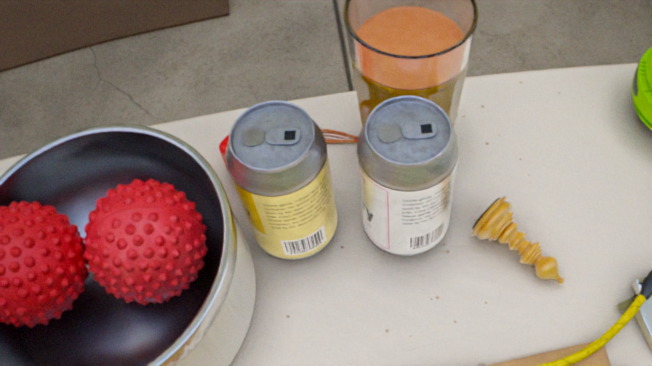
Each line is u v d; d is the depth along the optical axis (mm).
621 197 534
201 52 1486
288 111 407
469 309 497
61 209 479
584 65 1511
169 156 461
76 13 1518
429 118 409
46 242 399
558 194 532
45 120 1416
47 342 460
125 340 469
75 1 1532
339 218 517
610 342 493
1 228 386
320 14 1534
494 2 1567
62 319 472
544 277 496
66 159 455
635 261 516
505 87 565
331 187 451
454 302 498
